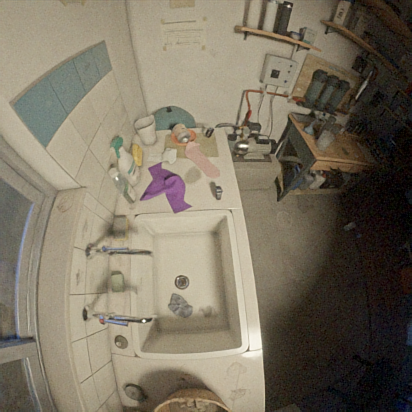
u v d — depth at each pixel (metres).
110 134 0.624
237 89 1.101
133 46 0.690
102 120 0.540
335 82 0.833
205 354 0.440
